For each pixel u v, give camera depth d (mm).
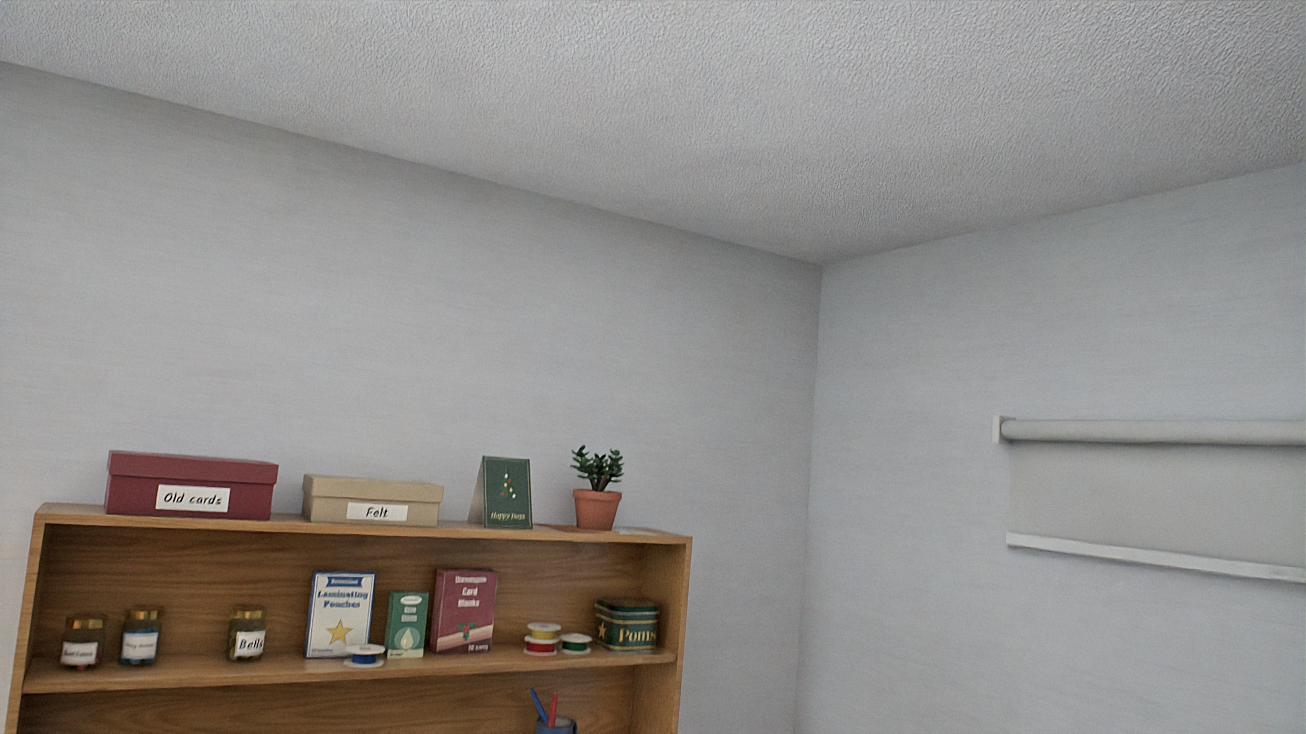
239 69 1437
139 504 1382
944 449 2014
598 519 1871
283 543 1641
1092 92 1265
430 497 1638
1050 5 1048
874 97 1351
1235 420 1446
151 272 1573
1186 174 1545
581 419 2028
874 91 1330
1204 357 1543
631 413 2101
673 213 2076
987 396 1932
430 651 1729
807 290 2426
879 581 2128
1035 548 1755
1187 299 1582
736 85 1352
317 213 1736
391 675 1569
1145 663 1559
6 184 1460
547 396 1985
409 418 1813
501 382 1927
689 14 1149
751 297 2318
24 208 1472
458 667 1636
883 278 2252
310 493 1557
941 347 2061
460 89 1453
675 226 2188
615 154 1706
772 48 1223
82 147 1524
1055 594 1729
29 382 1463
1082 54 1158
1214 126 1337
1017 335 1886
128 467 1373
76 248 1511
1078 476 1703
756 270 2333
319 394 1720
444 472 1846
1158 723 1524
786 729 2301
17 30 1343
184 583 1548
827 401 2371
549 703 1913
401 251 1824
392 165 1823
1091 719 1629
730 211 2021
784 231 2150
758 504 2292
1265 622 1401
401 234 1826
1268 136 1353
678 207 2024
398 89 1472
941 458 2018
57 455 1479
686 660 2145
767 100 1397
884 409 2190
